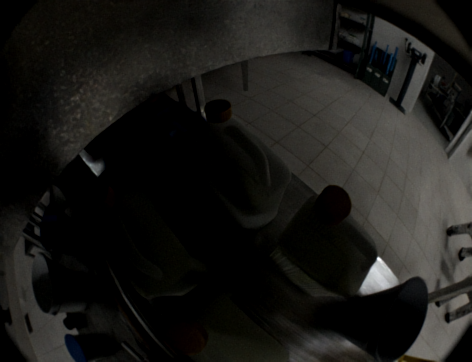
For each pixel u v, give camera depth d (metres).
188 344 0.114
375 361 0.096
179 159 0.508
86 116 0.073
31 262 0.472
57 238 0.315
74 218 0.512
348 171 0.818
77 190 0.469
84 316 0.291
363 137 0.960
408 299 0.182
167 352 0.279
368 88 1.467
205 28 0.086
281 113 1.063
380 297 0.223
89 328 0.266
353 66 1.514
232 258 0.432
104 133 0.783
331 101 1.176
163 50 0.082
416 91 0.993
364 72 1.426
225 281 0.400
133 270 0.219
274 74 1.406
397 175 0.790
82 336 0.198
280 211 0.493
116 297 0.354
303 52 1.878
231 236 0.463
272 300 0.366
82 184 0.654
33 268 0.193
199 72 0.116
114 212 0.231
